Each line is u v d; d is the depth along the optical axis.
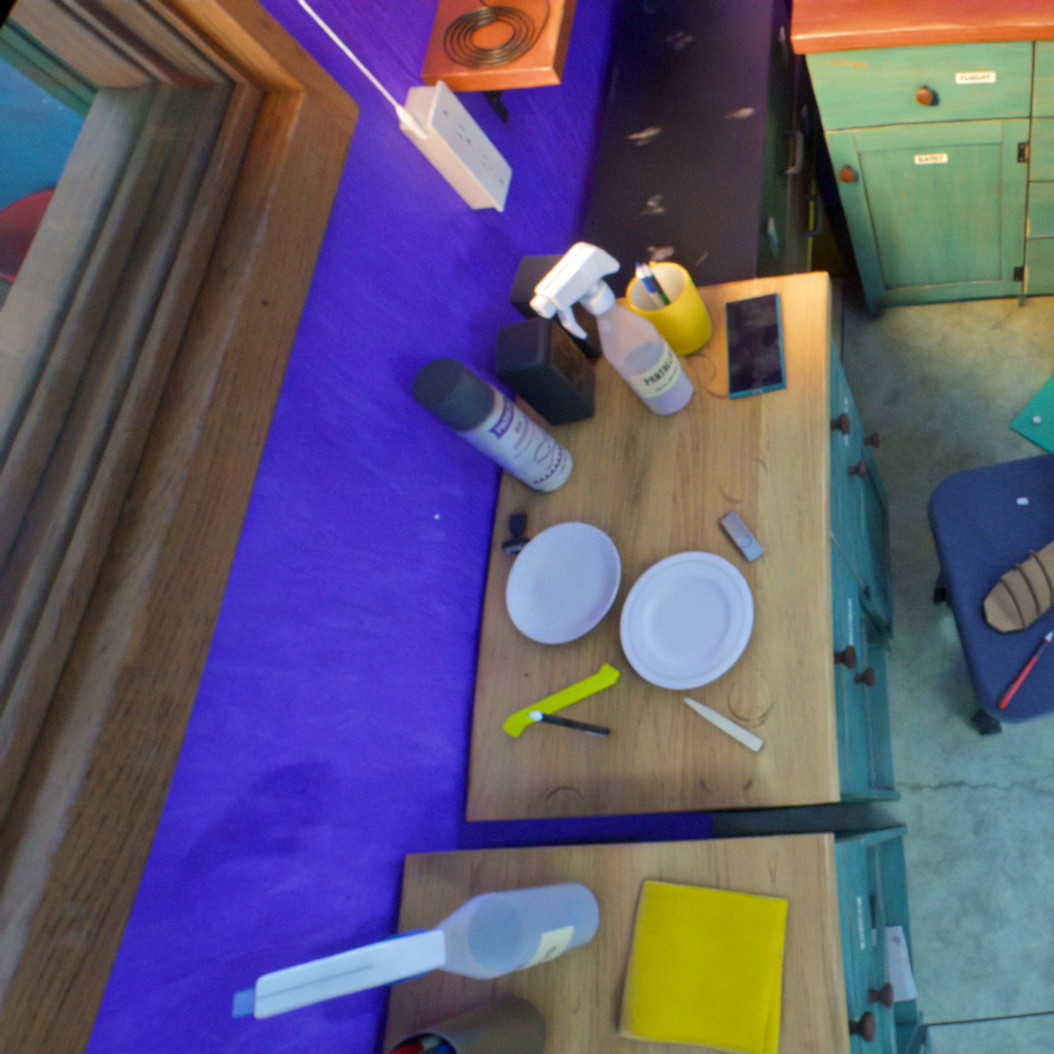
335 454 0.583
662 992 0.566
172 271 0.492
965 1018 1.344
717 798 0.708
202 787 0.459
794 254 1.198
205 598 0.462
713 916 0.597
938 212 1.461
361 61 0.639
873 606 1.249
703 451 0.819
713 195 0.982
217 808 0.467
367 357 0.624
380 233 0.645
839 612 0.935
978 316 1.810
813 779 0.718
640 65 1.068
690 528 0.791
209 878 0.459
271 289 0.526
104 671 0.413
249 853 0.484
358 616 0.596
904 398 1.732
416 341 0.687
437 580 0.704
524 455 0.726
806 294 0.889
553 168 0.958
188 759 0.453
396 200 0.667
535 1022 0.555
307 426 0.558
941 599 1.531
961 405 1.731
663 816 1.207
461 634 0.736
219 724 0.473
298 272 0.549
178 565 0.449
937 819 1.456
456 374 0.617
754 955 0.587
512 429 0.694
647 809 0.701
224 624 0.482
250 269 0.512
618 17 1.173
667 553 0.781
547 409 0.785
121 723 0.414
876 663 1.454
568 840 0.903
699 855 0.617
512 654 0.740
